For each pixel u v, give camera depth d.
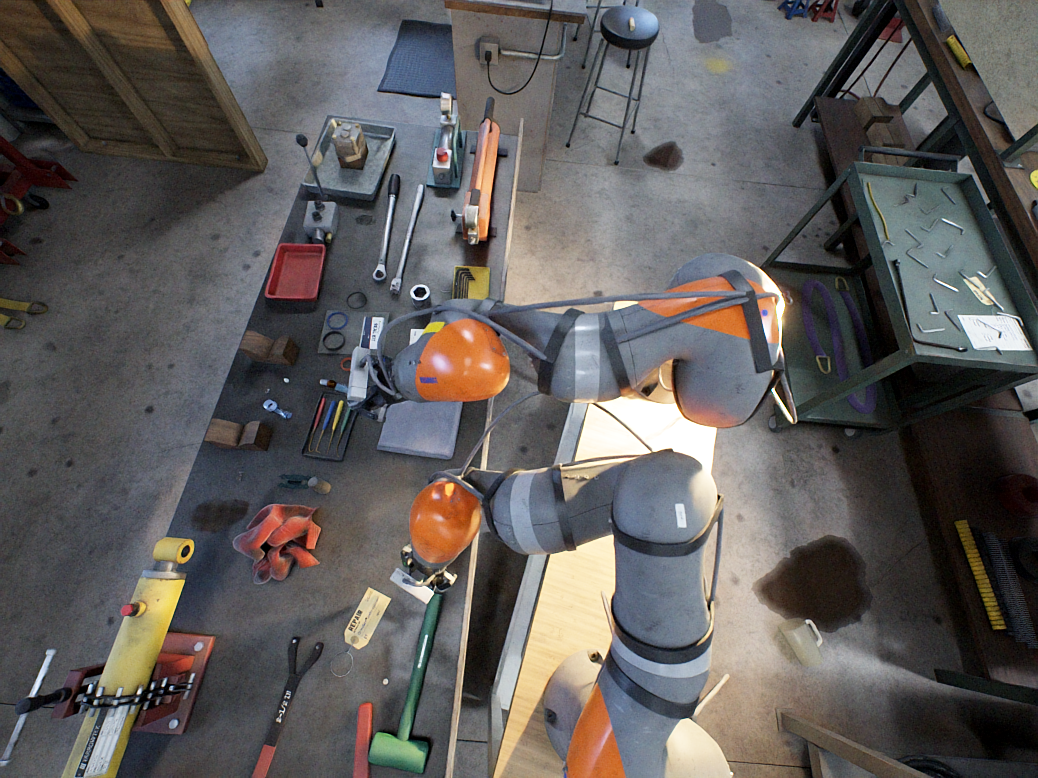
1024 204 1.600
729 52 3.431
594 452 1.181
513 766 0.903
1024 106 1.630
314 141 2.774
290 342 1.185
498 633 1.746
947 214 1.699
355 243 1.399
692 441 1.210
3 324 2.138
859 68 3.449
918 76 3.453
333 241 1.397
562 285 2.443
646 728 0.547
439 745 0.901
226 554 1.019
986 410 2.055
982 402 2.047
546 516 0.617
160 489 1.887
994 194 1.734
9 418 1.969
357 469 1.115
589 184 2.767
